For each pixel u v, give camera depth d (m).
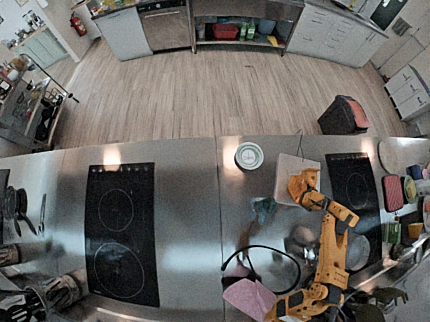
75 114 1.644
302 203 0.381
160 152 0.520
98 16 1.081
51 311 0.205
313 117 1.541
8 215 0.414
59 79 1.957
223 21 1.732
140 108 1.607
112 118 1.584
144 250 0.416
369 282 0.318
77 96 1.751
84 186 0.485
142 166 0.501
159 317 0.344
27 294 0.199
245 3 1.172
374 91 1.750
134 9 1.167
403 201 0.418
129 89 1.712
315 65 1.850
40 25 1.407
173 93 1.657
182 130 1.504
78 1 1.358
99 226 0.436
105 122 1.571
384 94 1.749
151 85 1.713
